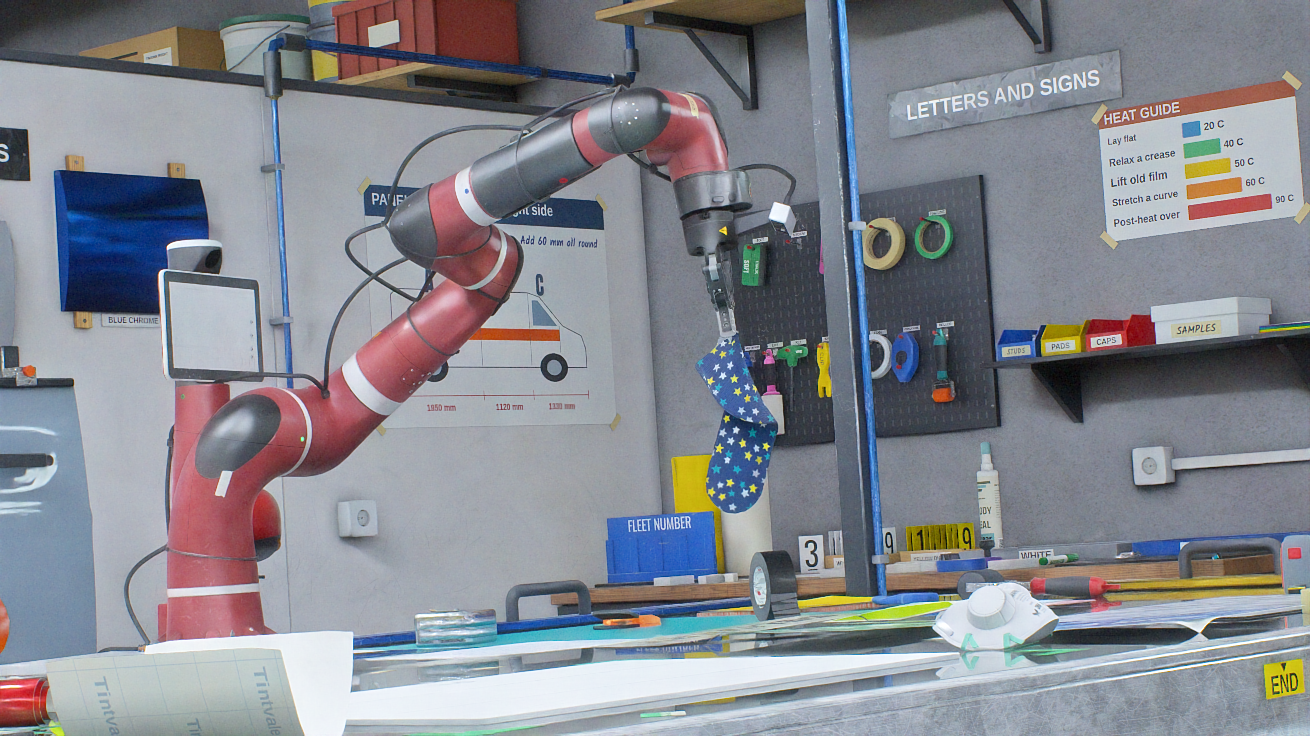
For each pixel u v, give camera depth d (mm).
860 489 4401
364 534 6207
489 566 6565
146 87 5902
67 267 5658
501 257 3967
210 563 3939
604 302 6961
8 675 3849
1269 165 5891
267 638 1876
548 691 2152
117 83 5843
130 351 5805
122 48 7976
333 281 6264
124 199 5775
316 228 6239
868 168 6619
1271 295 5889
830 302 4442
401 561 6347
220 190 6033
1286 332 5622
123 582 5737
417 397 6432
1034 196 6298
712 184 3769
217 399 3993
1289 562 3226
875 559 4394
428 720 1914
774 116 6816
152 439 5829
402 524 6360
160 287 3908
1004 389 6353
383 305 6375
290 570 6089
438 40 7112
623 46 7158
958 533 6266
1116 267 6150
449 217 3842
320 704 1833
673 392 7039
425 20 7144
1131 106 6124
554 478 6764
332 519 6197
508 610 3740
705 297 6967
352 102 6360
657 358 7076
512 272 3995
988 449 6222
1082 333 5993
